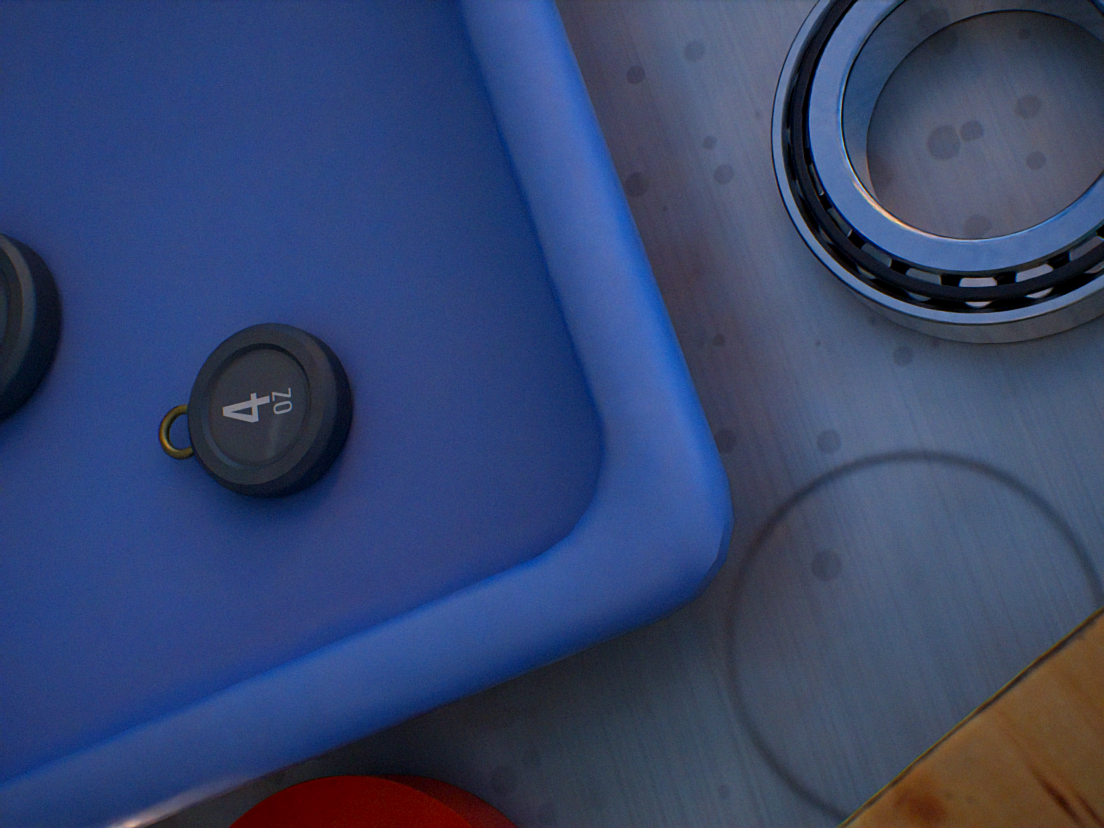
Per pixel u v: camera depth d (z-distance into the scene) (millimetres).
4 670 398
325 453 367
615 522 296
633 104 365
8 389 400
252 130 398
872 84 339
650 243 358
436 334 369
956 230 333
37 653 395
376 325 376
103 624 389
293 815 345
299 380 370
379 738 362
